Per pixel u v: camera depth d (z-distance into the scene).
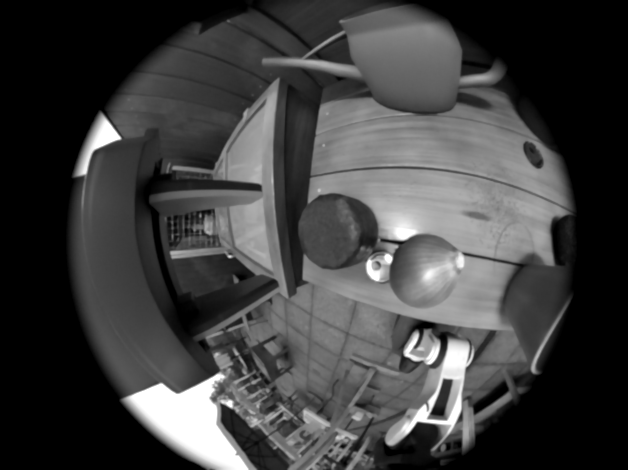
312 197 0.220
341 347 1.150
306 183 0.278
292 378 2.082
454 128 0.065
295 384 2.078
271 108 0.160
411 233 0.131
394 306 0.144
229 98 0.206
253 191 0.061
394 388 0.692
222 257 1.685
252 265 0.378
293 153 0.230
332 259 0.130
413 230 0.130
